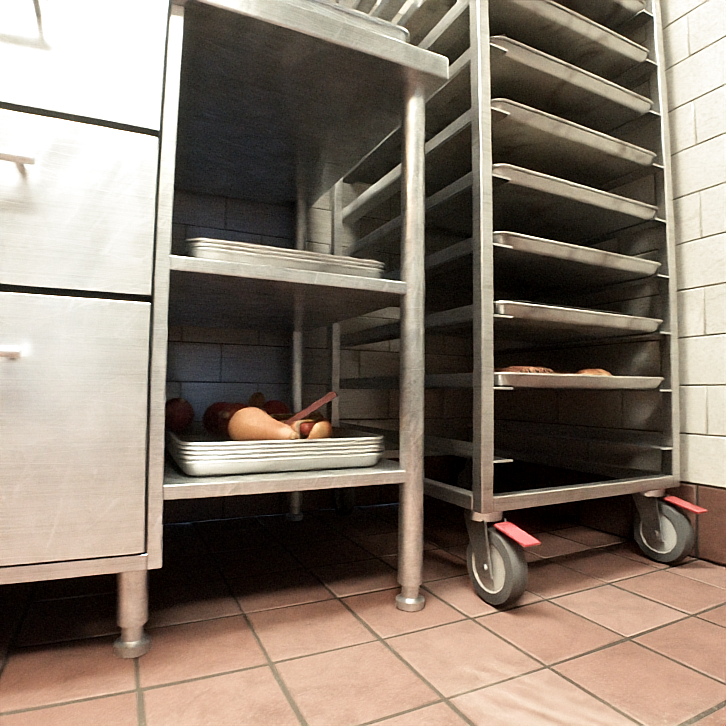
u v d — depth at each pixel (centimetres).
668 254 103.0
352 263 80.6
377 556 104.7
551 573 94.4
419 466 79.6
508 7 90.7
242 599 81.4
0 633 66.3
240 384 135.5
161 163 63.6
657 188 105.4
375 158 128.2
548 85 95.9
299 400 134.1
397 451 144.9
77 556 56.0
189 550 106.0
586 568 97.0
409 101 82.6
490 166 82.6
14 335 54.3
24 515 53.9
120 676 57.9
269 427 76.3
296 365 134.2
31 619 71.1
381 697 55.2
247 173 119.5
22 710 50.4
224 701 54.0
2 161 54.3
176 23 65.0
